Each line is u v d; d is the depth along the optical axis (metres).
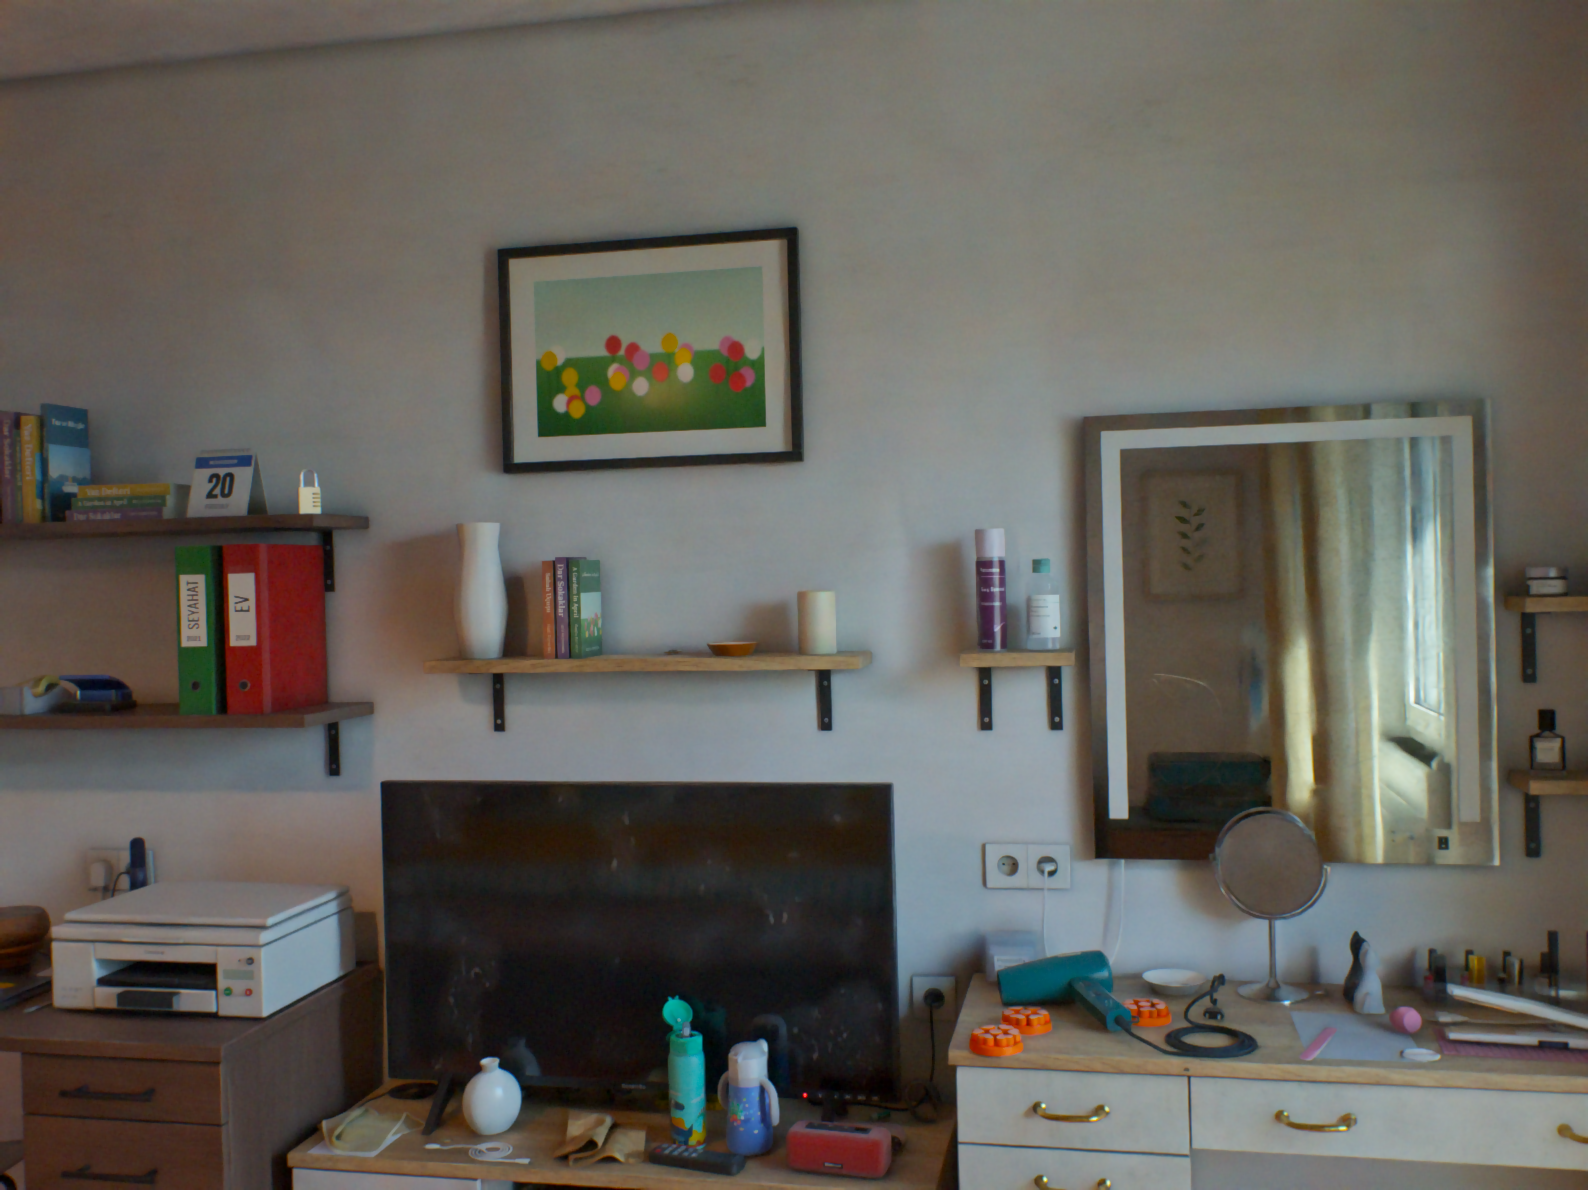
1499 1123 2.206
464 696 3.023
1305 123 2.672
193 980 2.677
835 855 2.648
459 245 3.011
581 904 2.748
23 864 3.242
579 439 2.950
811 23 2.855
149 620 3.169
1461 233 2.621
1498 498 2.614
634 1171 2.522
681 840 2.706
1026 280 2.778
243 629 2.832
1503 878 2.621
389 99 3.038
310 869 3.100
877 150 2.832
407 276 3.035
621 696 2.954
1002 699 2.798
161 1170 2.548
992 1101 2.361
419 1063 2.819
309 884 2.972
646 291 2.917
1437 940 2.646
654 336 2.915
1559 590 2.503
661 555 2.932
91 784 3.204
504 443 2.971
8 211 3.226
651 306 2.915
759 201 2.881
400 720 3.053
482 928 2.789
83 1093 2.529
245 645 2.831
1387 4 2.640
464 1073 2.801
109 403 3.182
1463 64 2.616
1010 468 2.789
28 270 3.218
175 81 3.138
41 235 3.210
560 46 2.961
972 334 2.800
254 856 3.126
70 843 3.217
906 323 2.826
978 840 2.811
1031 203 2.774
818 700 2.871
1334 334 2.667
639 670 2.785
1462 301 2.622
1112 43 2.739
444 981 2.806
